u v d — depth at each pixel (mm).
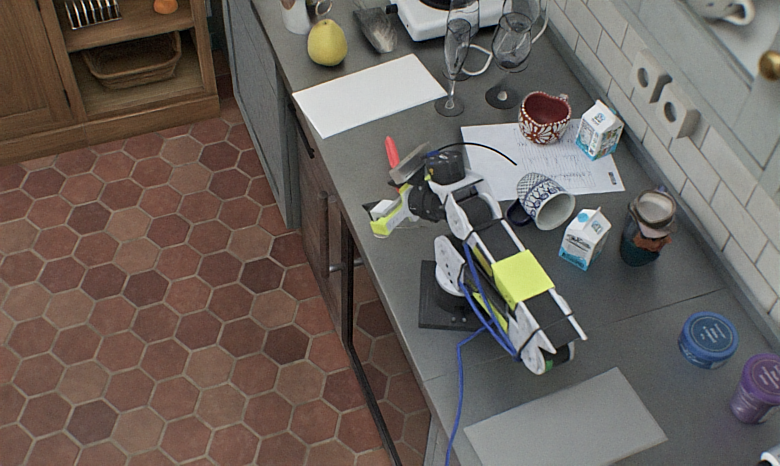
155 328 2717
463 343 1643
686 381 1626
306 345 2697
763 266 1666
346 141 1956
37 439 2494
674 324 1698
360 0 2181
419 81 2071
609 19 1939
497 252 1466
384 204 1623
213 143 3178
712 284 1756
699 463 1532
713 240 1791
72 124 3064
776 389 1500
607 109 1873
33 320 2721
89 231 2928
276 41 2143
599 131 1877
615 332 1684
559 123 1910
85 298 2774
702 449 1548
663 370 1638
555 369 1633
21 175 3062
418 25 2103
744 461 1537
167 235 2928
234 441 2506
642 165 1930
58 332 2700
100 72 3138
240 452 2488
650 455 1538
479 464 1520
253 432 2526
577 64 2081
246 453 2486
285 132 2503
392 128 1983
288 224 2806
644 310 1715
